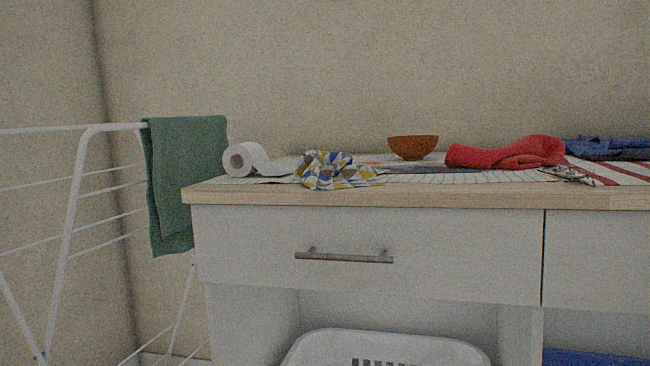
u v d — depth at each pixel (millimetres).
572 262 651
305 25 1246
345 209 738
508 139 1148
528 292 678
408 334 1247
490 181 707
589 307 656
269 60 1296
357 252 747
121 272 1568
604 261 639
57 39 1311
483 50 1126
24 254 1211
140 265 1576
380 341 1254
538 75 1100
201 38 1345
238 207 797
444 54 1154
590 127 1089
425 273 719
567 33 1066
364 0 1187
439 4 1135
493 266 686
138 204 1529
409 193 687
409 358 1233
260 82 1317
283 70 1289
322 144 1297
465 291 706
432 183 721
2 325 1151
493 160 810
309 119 1294
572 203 623
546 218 651
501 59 1118
